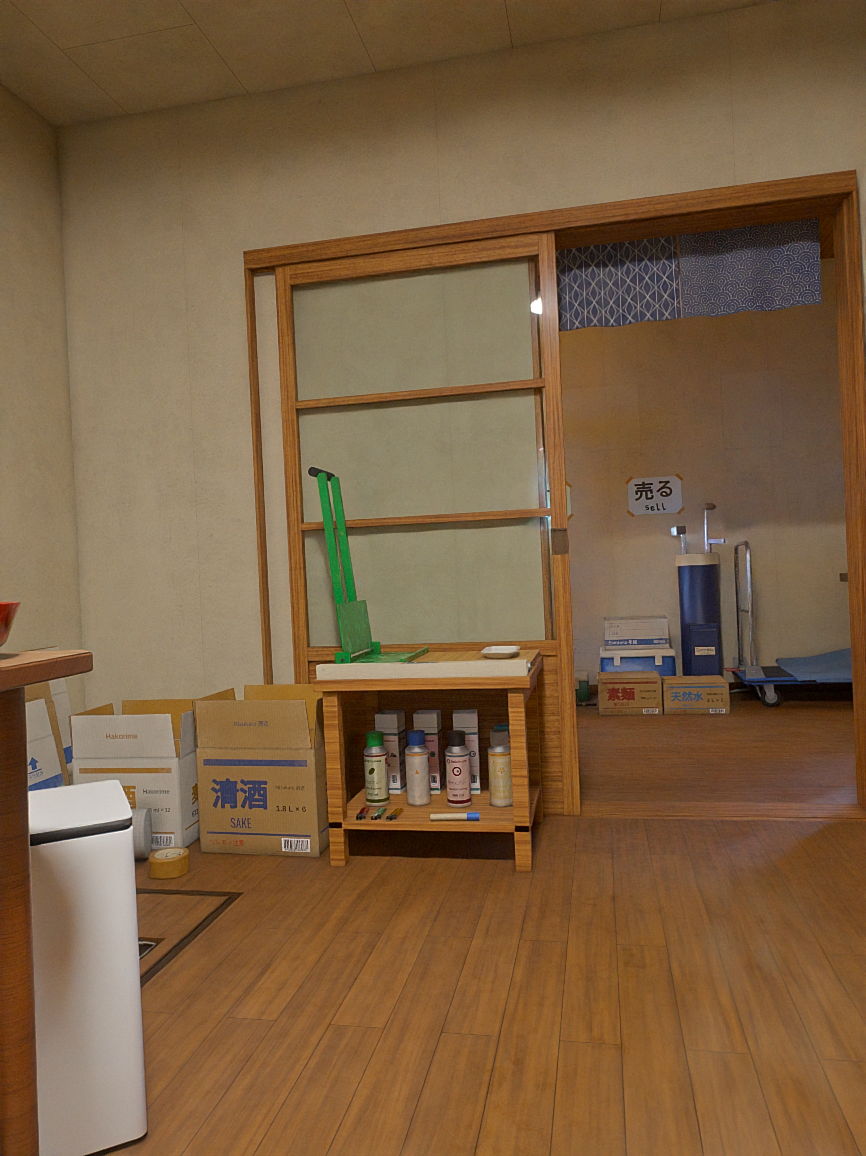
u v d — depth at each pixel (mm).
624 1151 1108
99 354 2953
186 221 2876
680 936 1731
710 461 4802
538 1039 1379
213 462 2870
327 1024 1455
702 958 1631
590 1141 1130
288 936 1818
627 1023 1414
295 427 2760
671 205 2493
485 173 2661
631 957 1649
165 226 2892
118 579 2952
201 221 2864
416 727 2479
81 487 2976
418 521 2680
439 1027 1429
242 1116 1216
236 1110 1231
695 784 2889
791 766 3073
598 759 3322
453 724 2452
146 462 2922
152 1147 1158
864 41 2428
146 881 2194
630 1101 1210
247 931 1854
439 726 2507
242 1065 1344
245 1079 1306
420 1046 1374
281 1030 1442
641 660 4581
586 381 4938
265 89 2798
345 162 2756
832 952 1631
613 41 2573
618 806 2671
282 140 2799
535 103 2625
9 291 2690
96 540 2967
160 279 2899
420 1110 1211
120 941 1156
